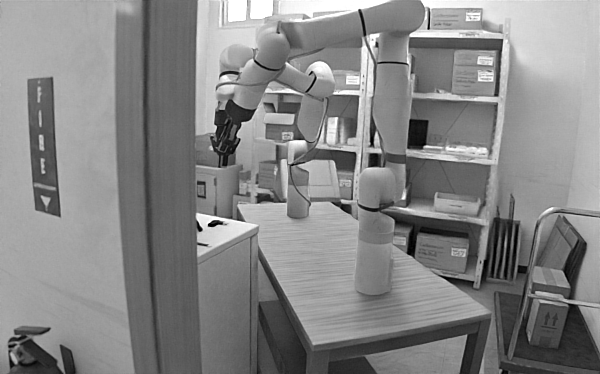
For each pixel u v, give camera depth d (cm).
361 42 280.1
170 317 63.2
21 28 65.6
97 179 61.7
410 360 177.9
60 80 62.2
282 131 298.6
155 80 54.4
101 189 61.6
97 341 69.8
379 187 93.4
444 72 283.8
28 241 74.7
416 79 260.8
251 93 91.2
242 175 342.3
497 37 225.3
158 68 54.6
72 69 60.5
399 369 171.1
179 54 58.1
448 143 271.1
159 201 58.2
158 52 54.1
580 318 182.2
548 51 251.7
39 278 75.2
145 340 61.8
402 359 178.7
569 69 247.8
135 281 60.1
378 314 89.8
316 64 128.7
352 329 83.1
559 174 261.8
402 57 92.2
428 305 94.6
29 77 66.2
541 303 157.2
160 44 54.2
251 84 88.2
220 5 351.0
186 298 66.8
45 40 62.7
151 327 60.5
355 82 268.3
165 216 59.8
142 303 60.4
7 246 79.4
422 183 304.1
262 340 166.2
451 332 88.3
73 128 62.4
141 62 52.5
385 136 94.7
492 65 232.9
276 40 81.2
